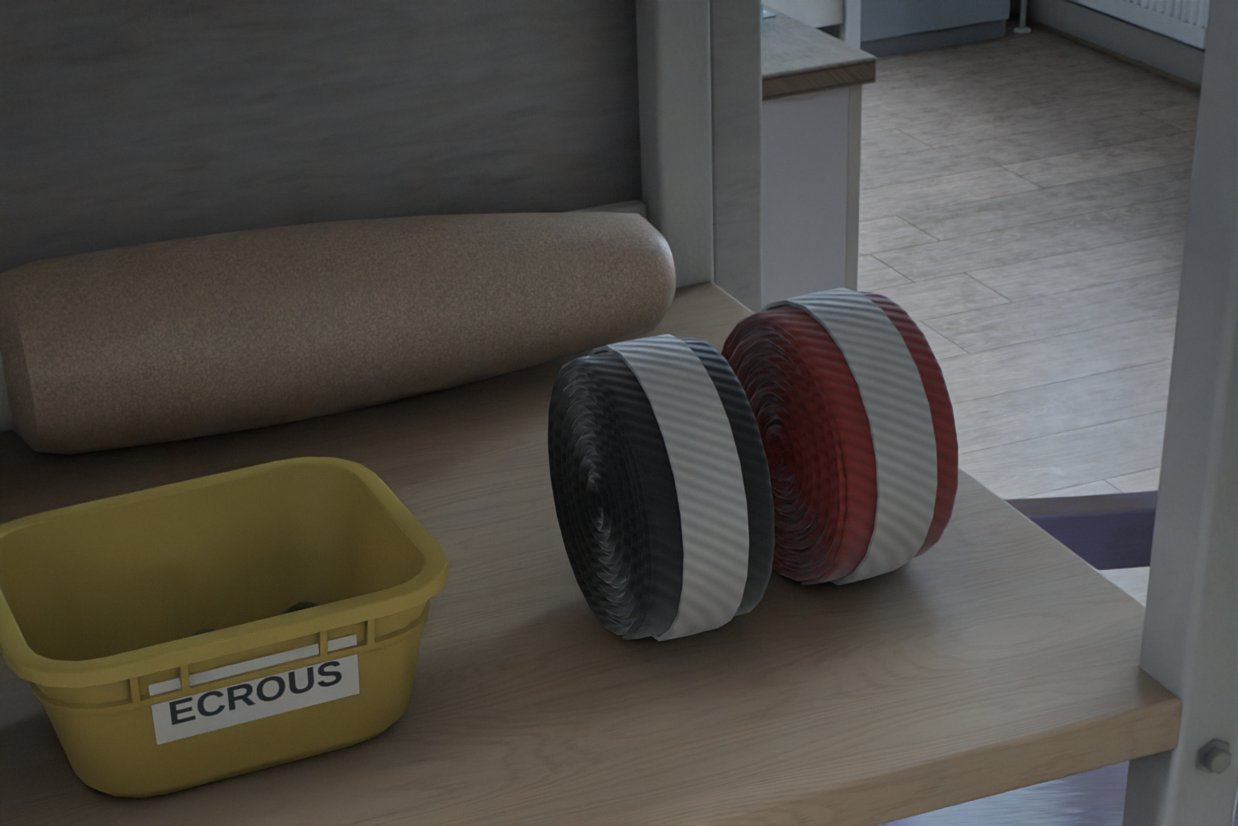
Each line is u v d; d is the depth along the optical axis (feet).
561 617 2.304
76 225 2.939
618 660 2.218
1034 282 13.980
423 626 2.307
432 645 2.271
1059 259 14.305
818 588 2.322
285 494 2.246
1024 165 16.014
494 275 2.722
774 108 8.188
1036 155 16.196
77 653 2.221
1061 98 17.393
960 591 2.295
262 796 2.044
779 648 2.218
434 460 2.667
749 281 3.257
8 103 2.830
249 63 2.906
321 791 2.045
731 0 3.025
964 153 16.350
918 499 2.197
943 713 2.090
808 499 2.253
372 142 3.016
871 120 17.223
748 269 3.246
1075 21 18.755
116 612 2.223
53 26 2.800
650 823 1.963
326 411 2.754
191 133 2.928
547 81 3.055
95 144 2.893
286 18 2.892
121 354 2.583
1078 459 11.703
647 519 2.081
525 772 2.050
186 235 2.996
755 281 3.261
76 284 2.593
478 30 2.986
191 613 2.253
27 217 2.912
